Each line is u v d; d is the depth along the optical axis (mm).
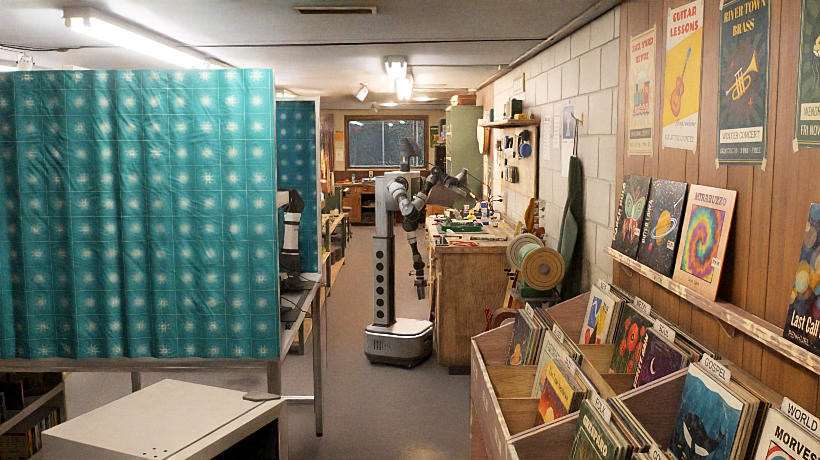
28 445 2923
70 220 2279
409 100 10695
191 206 2297
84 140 2261
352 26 3660
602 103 3271
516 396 2710
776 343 1591
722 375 1808
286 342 2538
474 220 5816
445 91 8686
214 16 3331
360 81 7158
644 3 2686
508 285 4737
